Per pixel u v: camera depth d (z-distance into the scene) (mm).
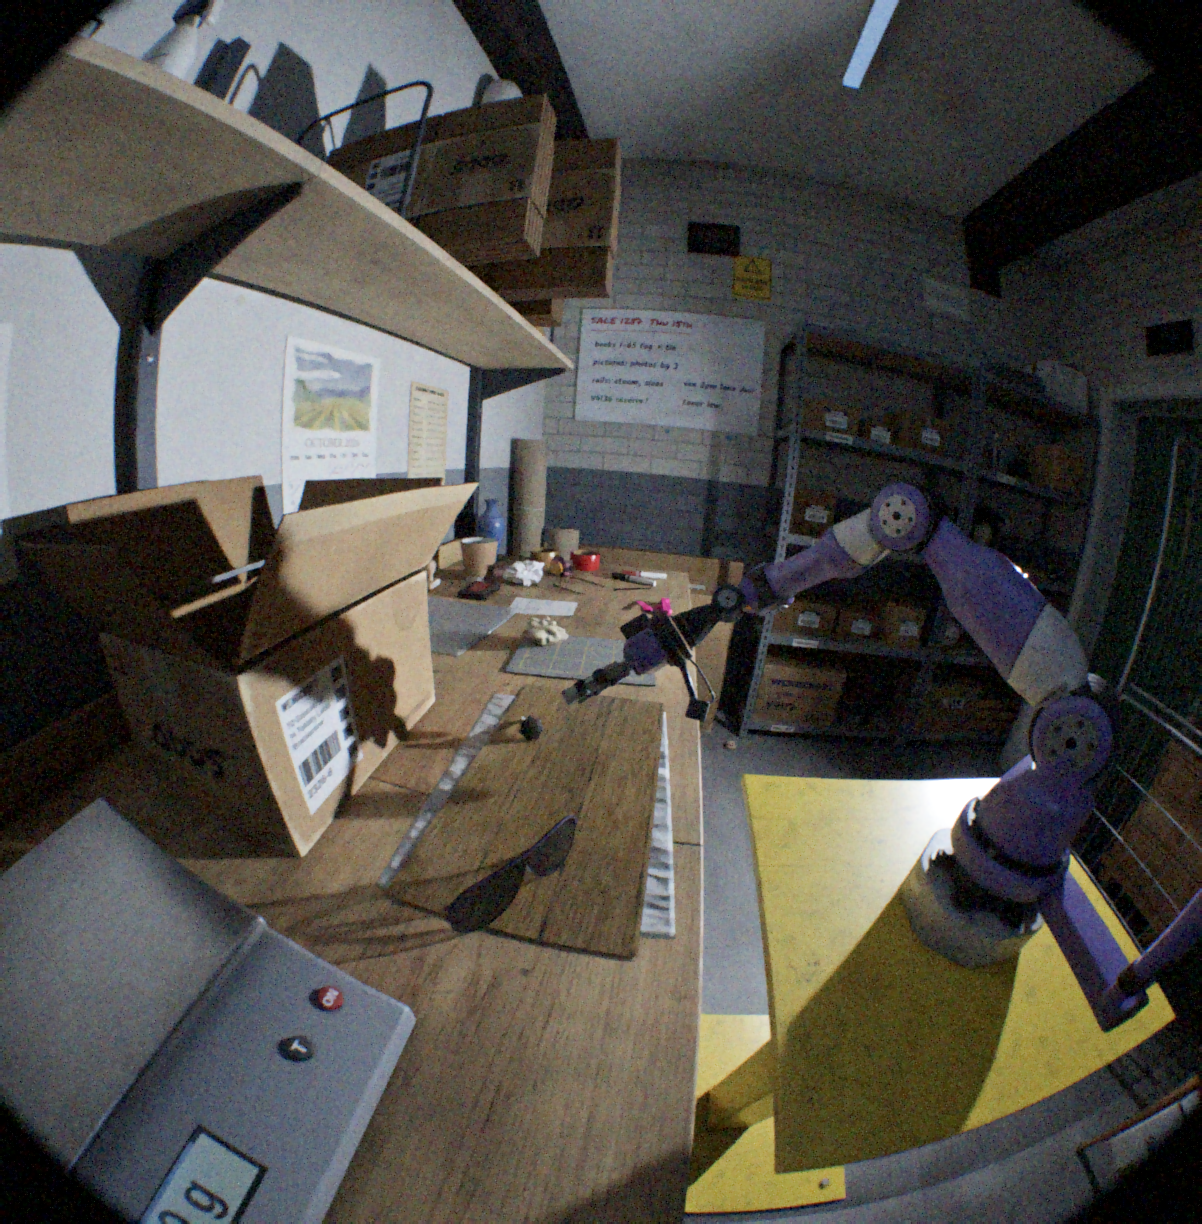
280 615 274
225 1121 68
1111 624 1428
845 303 1718
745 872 1306
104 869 152
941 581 306
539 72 817
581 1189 102
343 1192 70
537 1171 112
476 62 686
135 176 127
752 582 503
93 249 193
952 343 1649
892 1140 102
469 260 538
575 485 2250
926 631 2120
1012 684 246
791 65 761
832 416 1659
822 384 1882
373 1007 178
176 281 291
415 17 389
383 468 991
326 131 435
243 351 512
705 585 2177
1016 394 1468
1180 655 927
